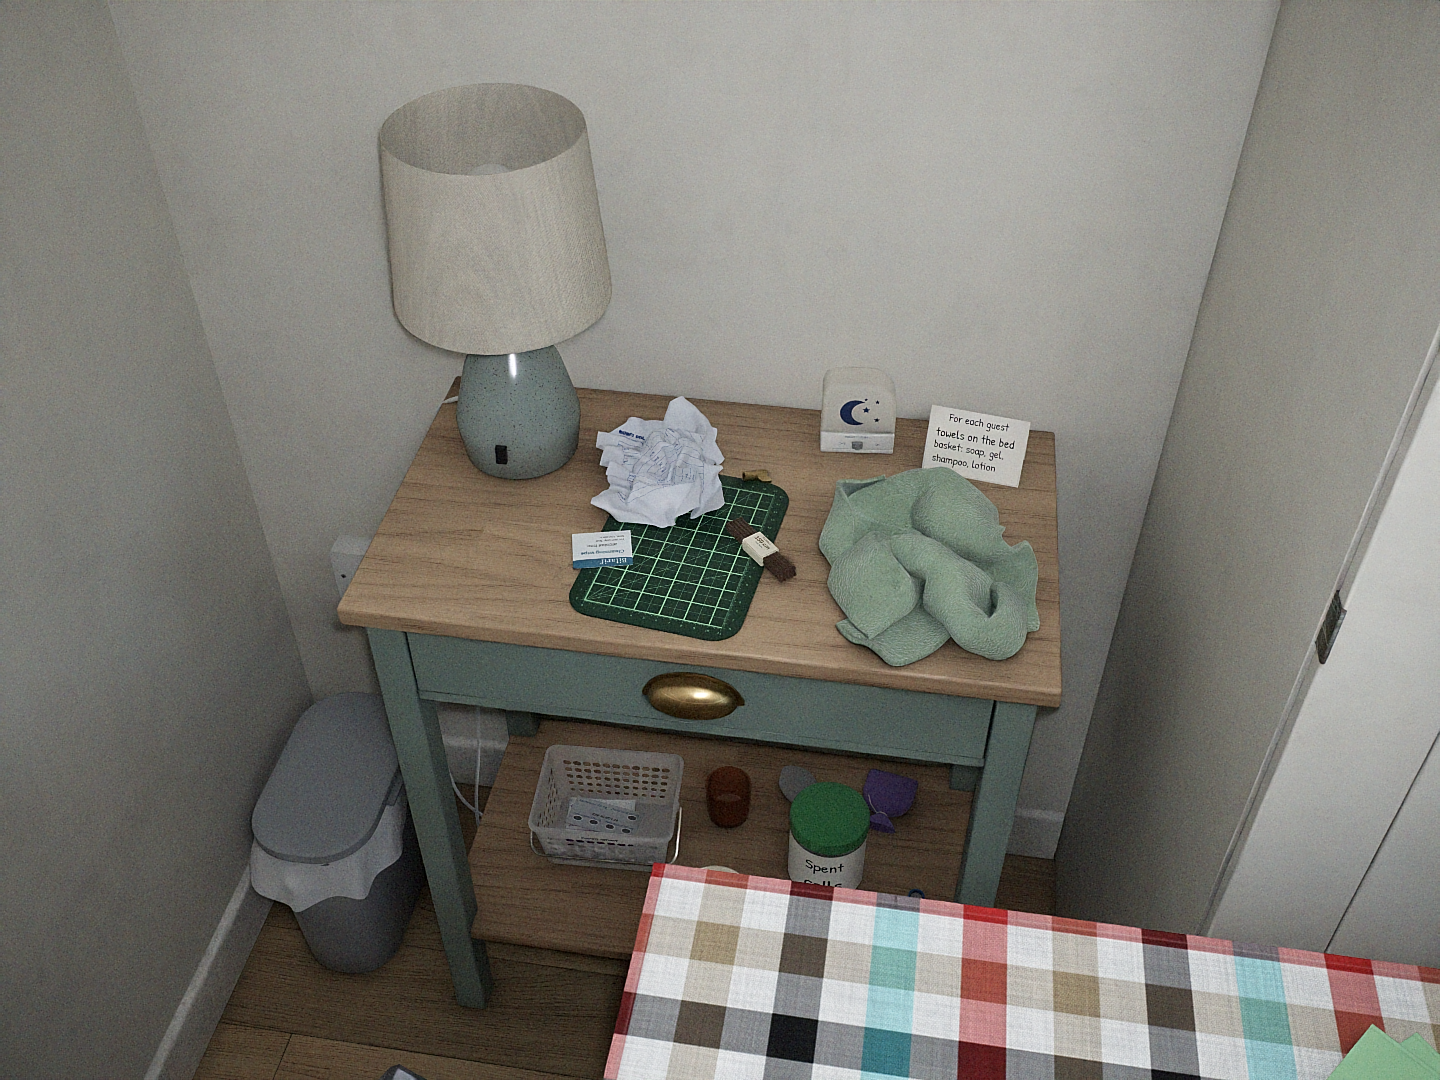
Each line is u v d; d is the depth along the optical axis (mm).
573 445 1524
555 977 1932
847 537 1400
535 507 1479
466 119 1395
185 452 1666
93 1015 1592
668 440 1498
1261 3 1242
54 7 1333
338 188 1519
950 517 1380
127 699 1594
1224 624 1205
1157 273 1433
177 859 1751
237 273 1616
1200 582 1313
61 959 1515
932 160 1390
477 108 1390
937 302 1496
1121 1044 897
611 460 1504
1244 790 1087
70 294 1406
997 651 1295
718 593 1379
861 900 977
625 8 1336
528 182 1250
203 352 1683
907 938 955
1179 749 1327
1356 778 1010
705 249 1497
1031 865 2068
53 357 1389
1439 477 829
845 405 1504
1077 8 1270
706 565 1409
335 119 1464
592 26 1353
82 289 1425
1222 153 1339
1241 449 1209
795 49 1337
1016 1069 885
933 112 1357
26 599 1386
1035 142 1361
